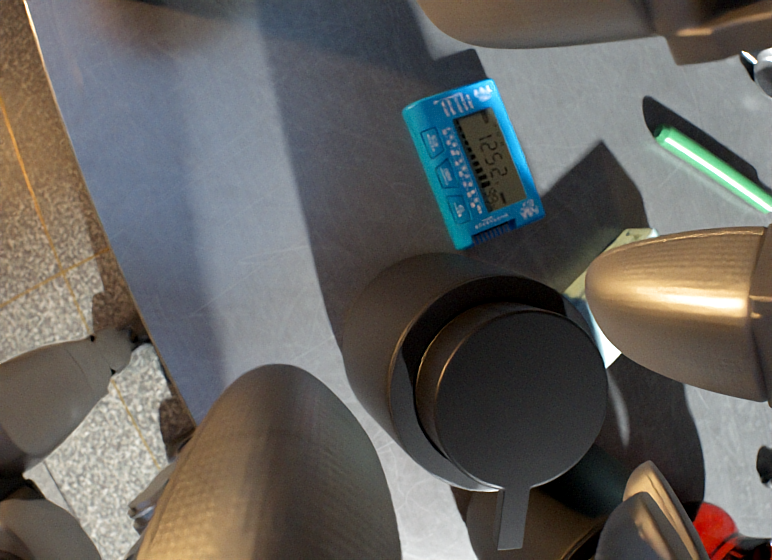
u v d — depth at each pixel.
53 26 0.291
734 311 0.072
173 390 1.132
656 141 0.360
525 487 0.210
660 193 0.366
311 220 0.327
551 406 0.210
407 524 0.347
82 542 0.449
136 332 1.056
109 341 0.829
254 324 0.324
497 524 0.211
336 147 0.327
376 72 0.329
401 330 0.231
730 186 0.366
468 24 0.065
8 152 1.039
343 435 0.060
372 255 0.334
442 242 0.341
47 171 1.059
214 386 0.322
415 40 0.332
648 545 0.061
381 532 0.055
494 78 0.342
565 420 0.211
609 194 0.359
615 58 0.356
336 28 0.323
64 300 1.080
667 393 0.376
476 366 0.204
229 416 0.058
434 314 0.226
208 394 0.321
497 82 0.342
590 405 0.213
